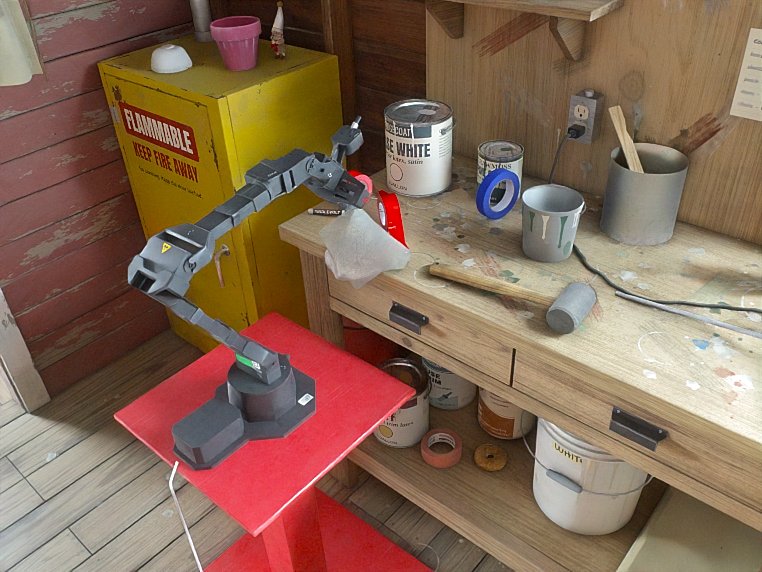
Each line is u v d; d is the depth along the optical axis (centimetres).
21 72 188.7
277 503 113.5
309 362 142.8
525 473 178.8
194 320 108.0
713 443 106.8
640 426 114.7
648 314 123.7
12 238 211.1
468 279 131.5
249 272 203.3
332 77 200.6
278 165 115.2
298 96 193.0
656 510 161.8
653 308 125.1
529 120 164.7
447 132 159.1
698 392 106.8
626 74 143.1
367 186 161.1
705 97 134.4
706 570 147.6
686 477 113.8
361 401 132.6
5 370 225.5
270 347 147.5
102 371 253.2
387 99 206.8
